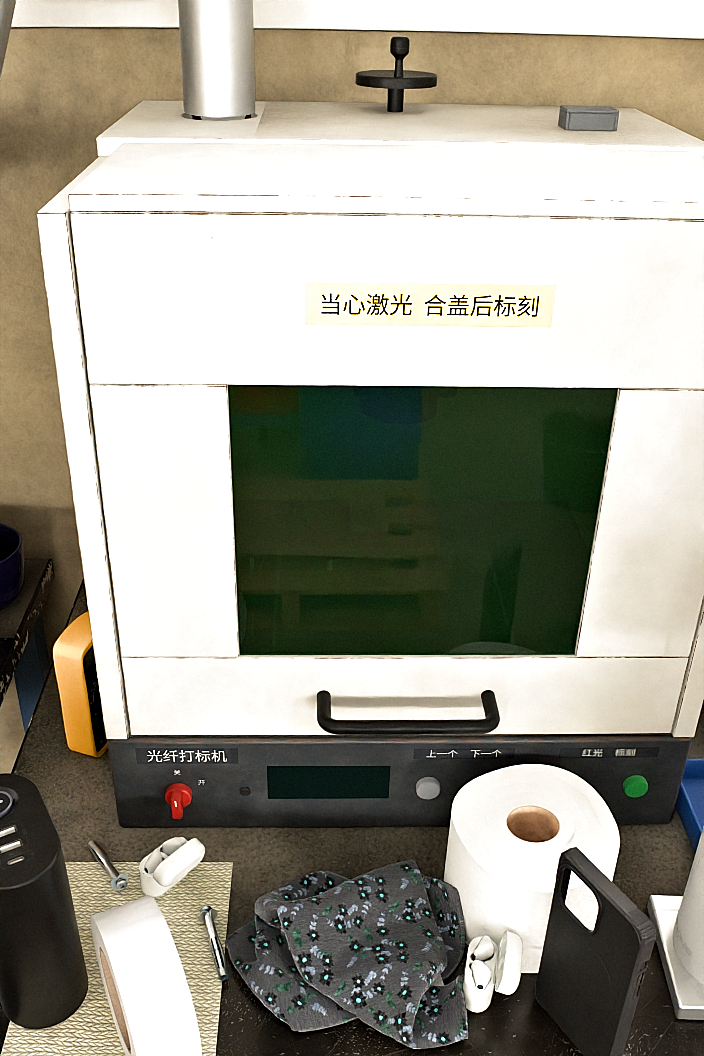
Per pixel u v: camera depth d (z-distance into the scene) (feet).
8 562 3.843
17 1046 2.390
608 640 2.698
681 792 3.071
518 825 2.736
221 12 2.842
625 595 2.625
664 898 2.752
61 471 4.232
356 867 2.908
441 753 2.887
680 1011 2.468
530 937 2.535
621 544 2.546
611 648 2.712
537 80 3.499
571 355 2.288
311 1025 2.442
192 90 2.968
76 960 2.416
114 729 2.819
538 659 2.725
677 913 2.628
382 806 2.991
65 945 2.349
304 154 2.534
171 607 2.614
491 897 2.526
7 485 4.259
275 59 3.449
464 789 2.755
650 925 2.092
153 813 2.987
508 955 2.449
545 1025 2.475
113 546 2.518
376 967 2.504
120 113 3.526
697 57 3.468
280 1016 2.458
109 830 3.014
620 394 2.340
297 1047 2.416
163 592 2.590
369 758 2.893
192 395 2.318
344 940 2.574
